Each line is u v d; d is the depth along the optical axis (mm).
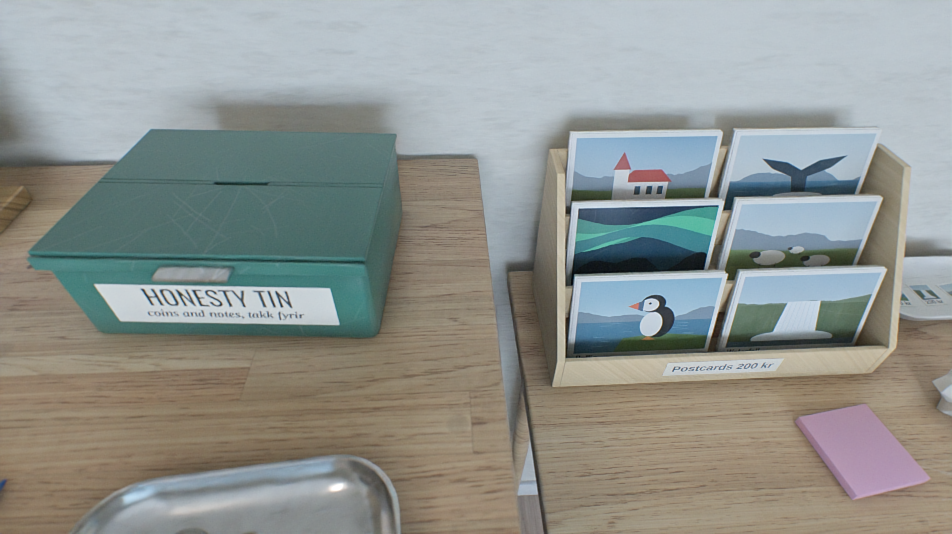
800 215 497
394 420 308
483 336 357
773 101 525
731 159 497
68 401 314
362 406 315
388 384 327
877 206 498
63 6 424
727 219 503
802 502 432
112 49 450
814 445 467
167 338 351
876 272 493
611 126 533
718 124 539
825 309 510
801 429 480
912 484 441
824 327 521
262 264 298
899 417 494
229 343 349
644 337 512
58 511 266
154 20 436
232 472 261
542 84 497
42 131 499
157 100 484
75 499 271
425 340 354
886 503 433
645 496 434
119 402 314
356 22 447
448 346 350
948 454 466
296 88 485
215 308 332
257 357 341
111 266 301
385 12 443
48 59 453
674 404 500
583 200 507
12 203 443
